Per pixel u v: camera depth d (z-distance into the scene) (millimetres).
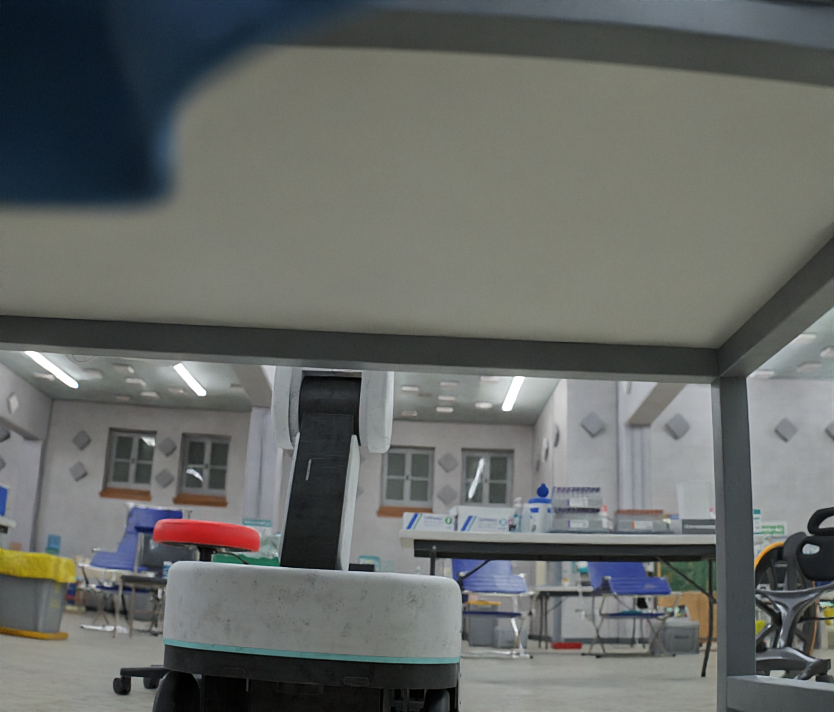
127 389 16063
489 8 560
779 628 3225
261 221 969
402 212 942
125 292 1190
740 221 935
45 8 256
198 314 1270
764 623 7729
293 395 1692
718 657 1237
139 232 999
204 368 14460
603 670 5444
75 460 16735
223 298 1203
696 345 1345
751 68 599
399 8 556
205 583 1399
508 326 1283
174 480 16768
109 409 17124
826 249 973
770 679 1088
